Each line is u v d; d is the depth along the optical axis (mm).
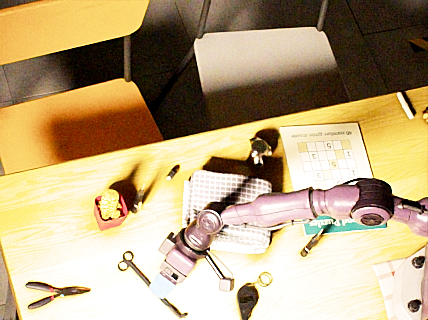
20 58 2237
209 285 1974
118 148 2383
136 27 2328
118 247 1967
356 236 2102
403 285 2018
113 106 2433
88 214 1984
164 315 1923
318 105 2575
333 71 2637
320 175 2145
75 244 1949
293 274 2027
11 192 1968
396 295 2029
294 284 2017
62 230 1956
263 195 1770
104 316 1895
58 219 1965
